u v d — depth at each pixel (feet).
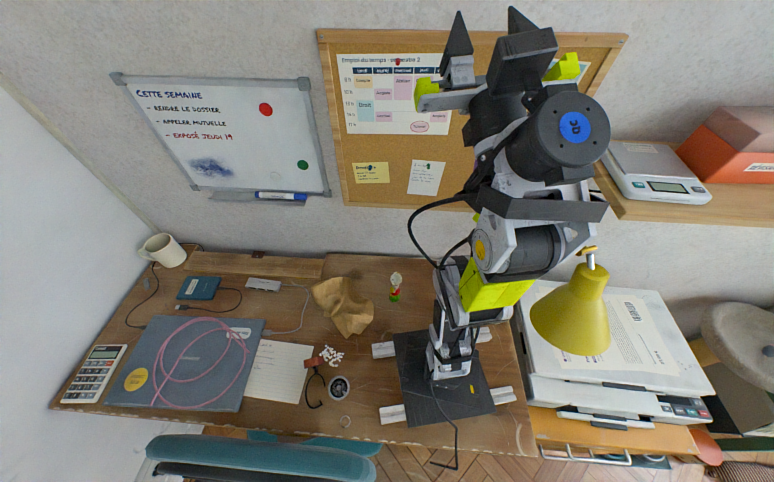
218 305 2.668
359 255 3.023
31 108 1.953
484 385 2.111
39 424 2.154
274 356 2.369
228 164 2.213
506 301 1.136
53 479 2.267
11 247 1.939
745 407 3.572
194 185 2.414
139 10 1.467
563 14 1.341
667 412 2.186
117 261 2.690
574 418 2.357
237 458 1.392
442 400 2.049
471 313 1.219
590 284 1.422
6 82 1.819
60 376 2.274
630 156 1.576
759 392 3.452
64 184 2.227
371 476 1.487
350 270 2.904
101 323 2.574
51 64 1.730
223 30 1.509
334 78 1.620
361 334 2.482
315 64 1.607
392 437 2.011
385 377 2.260
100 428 2.619
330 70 1.572
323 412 2.111
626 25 1.354
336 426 2.055
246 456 1.398
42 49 1.664
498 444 1.981
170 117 1.921
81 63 1.710
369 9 1.386
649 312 2.569
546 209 0.726
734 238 2.461
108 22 1.523
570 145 0.632
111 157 2.298
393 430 2.037
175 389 2.158
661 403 2.225
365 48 1.485
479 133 0.906
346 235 2.887
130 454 2.947
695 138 1.572
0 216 1.877
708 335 2.918
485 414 2.095
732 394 3.714
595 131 0.641
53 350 2.217
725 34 1.351
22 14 1.526
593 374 2.244
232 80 1.674
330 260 2.985
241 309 2.641
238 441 1.475
